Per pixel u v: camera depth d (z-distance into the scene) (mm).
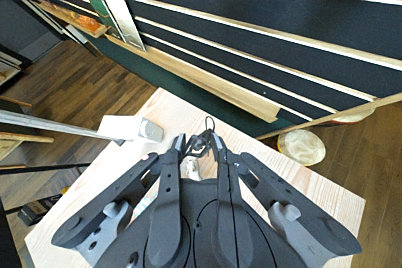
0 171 671
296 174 316
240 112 686
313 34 224
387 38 179
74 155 1309
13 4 1763
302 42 246
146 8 441
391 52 187
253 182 75
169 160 74
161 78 1082
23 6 1798
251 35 293
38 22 2019
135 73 1571
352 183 872
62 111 1598
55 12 1092
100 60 1914
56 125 238
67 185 993
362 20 179
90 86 1708
